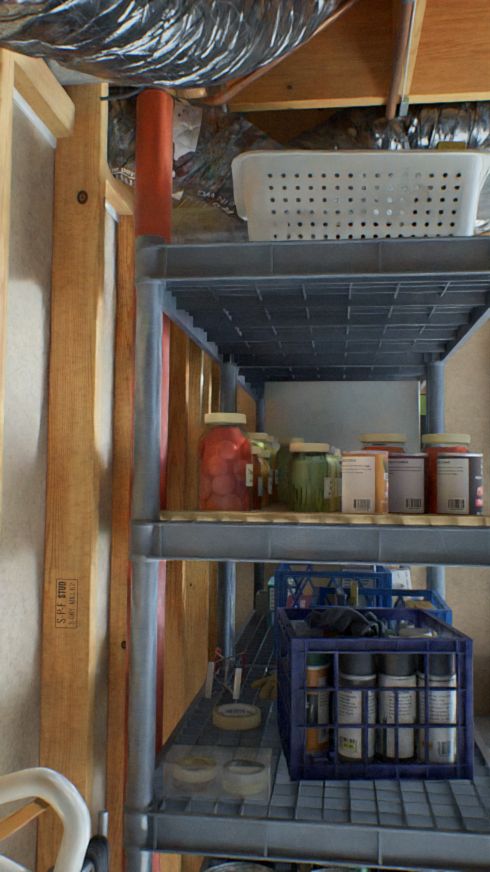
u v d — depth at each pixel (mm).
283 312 1544
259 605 2786
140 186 1518
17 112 1230
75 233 1376
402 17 1394
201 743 1430
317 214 1296
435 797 1213
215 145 1596
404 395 2070
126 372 1769
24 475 1264
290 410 2100
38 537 1324
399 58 1527
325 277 1153
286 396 2108
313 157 1290
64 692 1329
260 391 2851
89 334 1362
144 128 1521
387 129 1789
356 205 1293
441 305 1383
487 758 1366
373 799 1224
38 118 1306
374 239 1138
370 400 2079
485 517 1150
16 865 891
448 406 3142
